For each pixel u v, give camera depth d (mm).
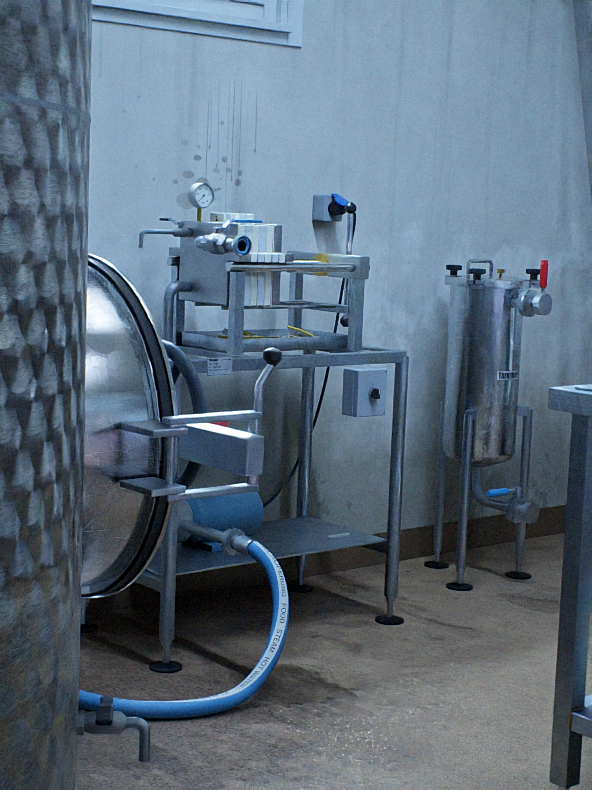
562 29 4739
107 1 3610
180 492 1556
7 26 1168
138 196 3774
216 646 3602
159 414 1601
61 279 1300
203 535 3509
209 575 4077
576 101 4829
